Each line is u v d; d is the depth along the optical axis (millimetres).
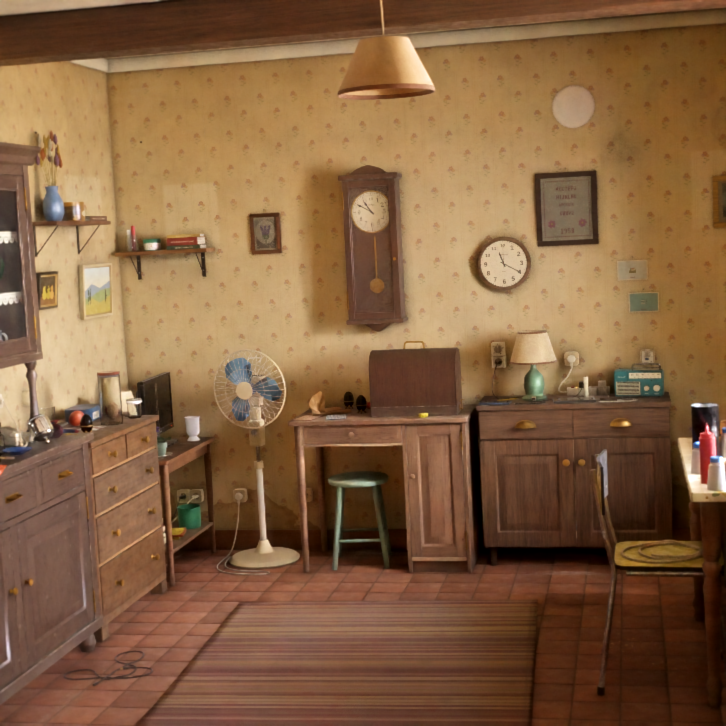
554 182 6347
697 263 6261
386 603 5729
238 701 4603
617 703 4417
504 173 6398
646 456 6055
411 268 6543
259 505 6592
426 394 6202
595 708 4381
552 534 6179
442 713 4389
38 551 4795
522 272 6405
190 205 6739
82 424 5495
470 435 6299
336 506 6360
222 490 6878
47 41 5311
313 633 5347
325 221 6605
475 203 6443
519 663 4851
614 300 6359
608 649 4497
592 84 6267
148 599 6012
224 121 6653
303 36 5148
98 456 5399
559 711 4371
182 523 6678
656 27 6160
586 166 6315
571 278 6389
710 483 4237
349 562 6504
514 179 6391
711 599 4290
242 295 6737
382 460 6685
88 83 6523
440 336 6552
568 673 4736
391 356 6244
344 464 6728
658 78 6202
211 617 5673
